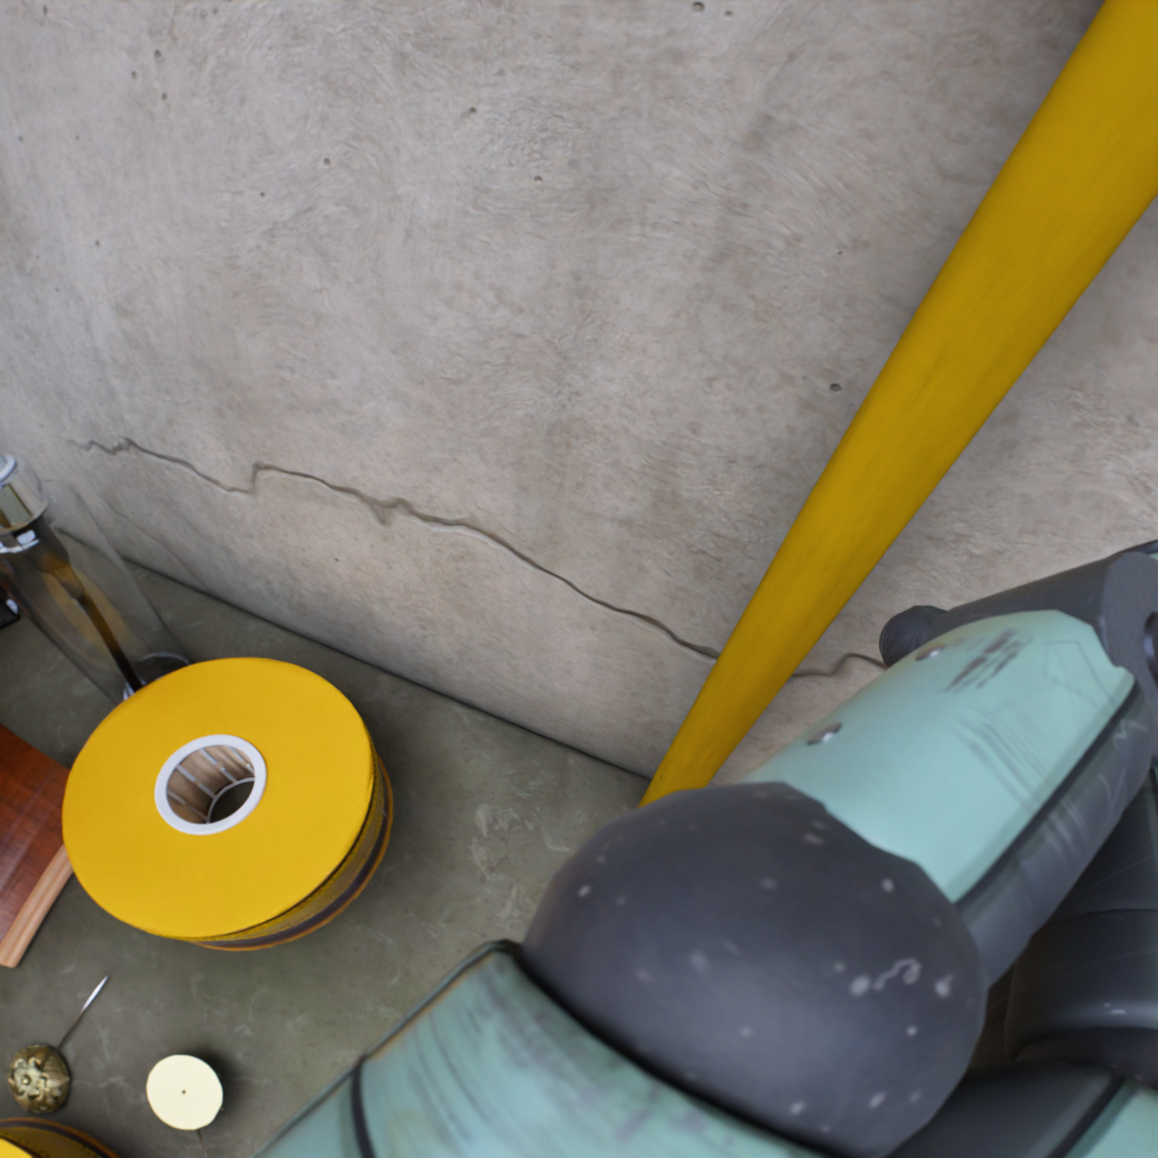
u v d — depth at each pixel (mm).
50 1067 156
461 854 262
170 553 263
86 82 56
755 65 60
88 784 184
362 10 52
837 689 207
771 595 141
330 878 211
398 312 121
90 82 56
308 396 151
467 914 250
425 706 290
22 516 132
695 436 137
